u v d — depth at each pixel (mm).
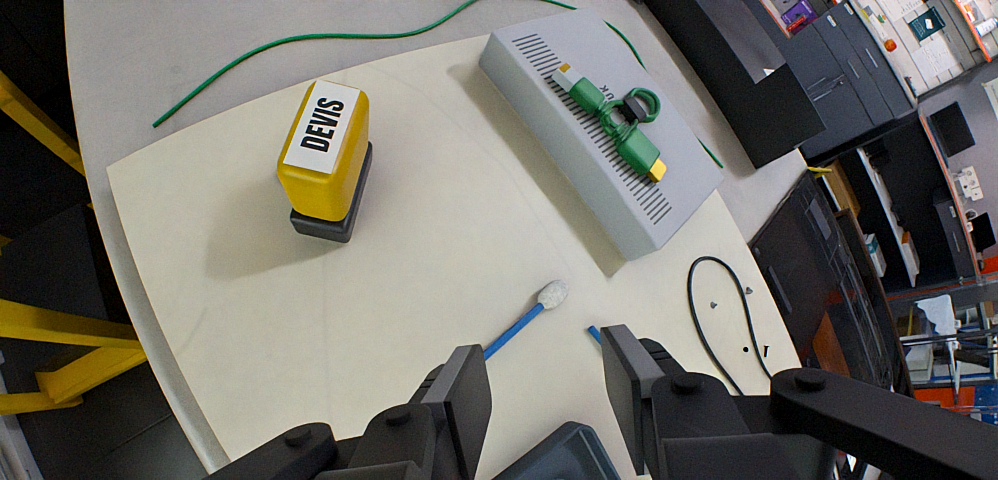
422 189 177
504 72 193
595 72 201
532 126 204
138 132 150
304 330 146
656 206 191
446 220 178
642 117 195
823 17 1557
